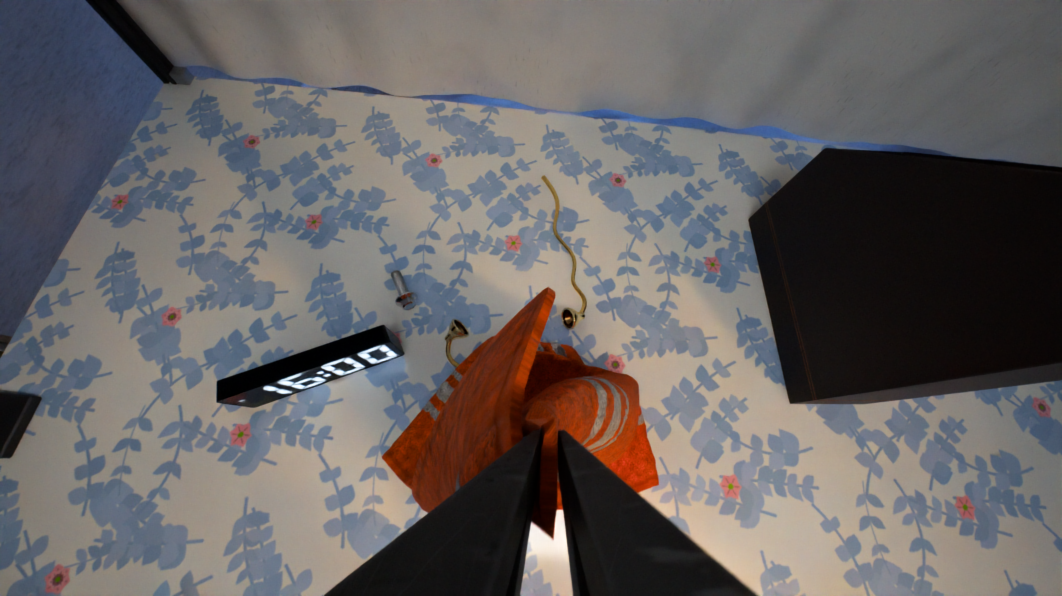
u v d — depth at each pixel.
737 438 0.418
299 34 0.499
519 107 0.974
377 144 0.542
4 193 0.721
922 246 0.295
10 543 0.353
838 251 0.374
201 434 0.396
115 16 0.474
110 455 0.385
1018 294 0.235
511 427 0.104
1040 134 0.535
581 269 0.484
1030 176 0.232
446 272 0.475
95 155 0.870
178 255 0.468
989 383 0.288
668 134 0.571
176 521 0.367
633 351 0.449
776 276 0.461
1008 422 0.437
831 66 0.488
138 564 0.353
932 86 0.487
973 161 0.330
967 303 0.263
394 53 0.511
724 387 0.438
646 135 0.569
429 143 0.546
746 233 0.514
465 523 0.057
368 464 0.393
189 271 0.461
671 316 0.467
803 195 0.422
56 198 0.805
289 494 0.380
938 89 0.490
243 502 0.376
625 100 0.564
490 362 0.162
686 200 0.529
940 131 0.553
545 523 0.084
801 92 0.528
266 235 0.483
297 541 0.366
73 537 0.358
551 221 0.508
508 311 0.460
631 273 0.485
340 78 0.566
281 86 0.574
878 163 0.335
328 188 0.512
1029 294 0.229
